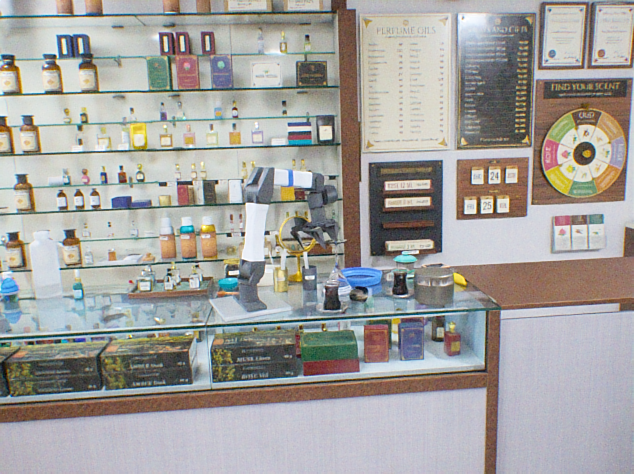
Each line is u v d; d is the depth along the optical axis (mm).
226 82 2741
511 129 3155
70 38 2755
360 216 3180
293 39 2958
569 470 1945
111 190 3007
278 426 1775
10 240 2804
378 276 2066
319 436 1796
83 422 1706
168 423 1735
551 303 1801
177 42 2799
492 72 3083
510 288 1971
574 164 3207
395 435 1823
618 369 1890
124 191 3015
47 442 1706
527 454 1916
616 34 3114
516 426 1891
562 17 3061
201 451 1764
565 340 1849
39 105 2889
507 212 3248
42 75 2668
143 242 3077
